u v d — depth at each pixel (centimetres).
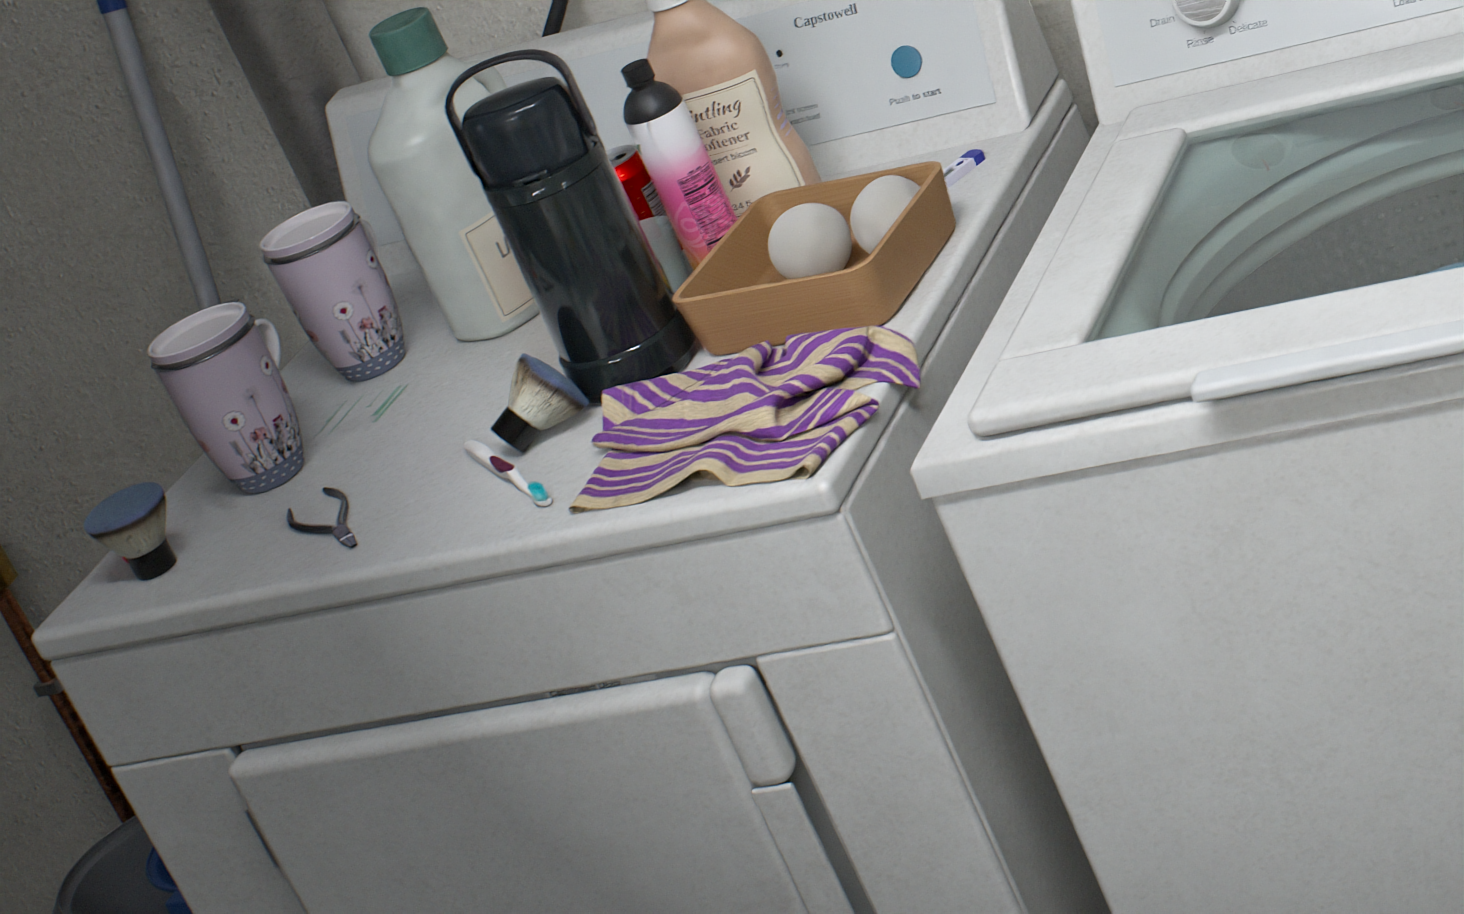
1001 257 254.9
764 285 239.0
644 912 236.5
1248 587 213.9
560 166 236.3
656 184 255.2
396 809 237.2
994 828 230.1
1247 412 206.9
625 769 230.3
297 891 243.6
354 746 235.9
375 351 264.8
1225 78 259.1
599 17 296.6
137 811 246.5
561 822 234.1
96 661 240.0
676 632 226.1
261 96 296.9
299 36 294.6
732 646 225.6
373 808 237.7
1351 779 219.5
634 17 282.1
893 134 272.4
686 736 227.5
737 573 222.4
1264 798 222.0
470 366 261.2
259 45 293.7
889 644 222.4
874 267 237.0
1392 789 219.1
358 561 231.5
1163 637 217.4
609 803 232.2
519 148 234.9
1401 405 204.1
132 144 315.5
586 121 237.9
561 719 229.6
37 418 334.9
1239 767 221.2
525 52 236.4
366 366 265.0
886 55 271.9
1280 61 257.4
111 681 240.6
